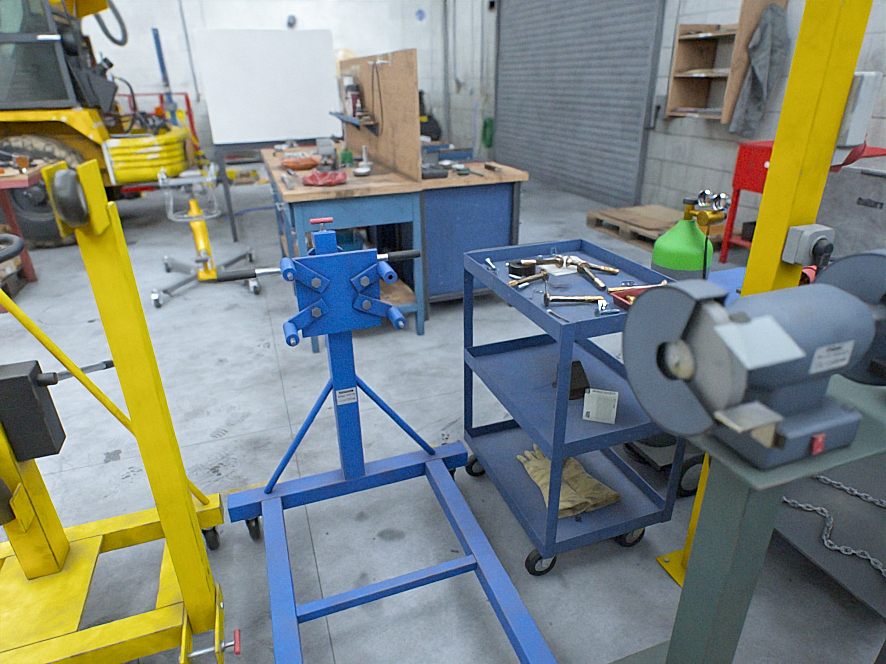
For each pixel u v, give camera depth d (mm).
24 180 3453
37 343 3271
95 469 2193
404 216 2935
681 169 5310
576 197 6751
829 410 894
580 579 1669
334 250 1591
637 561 1726
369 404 2585
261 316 3572
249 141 4920
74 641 1305
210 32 4506
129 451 2295
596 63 6166
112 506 1999
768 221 1220
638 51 5519
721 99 4752
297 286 1428
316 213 2776
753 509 972
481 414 2490
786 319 797
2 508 1288
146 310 3707
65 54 4763
